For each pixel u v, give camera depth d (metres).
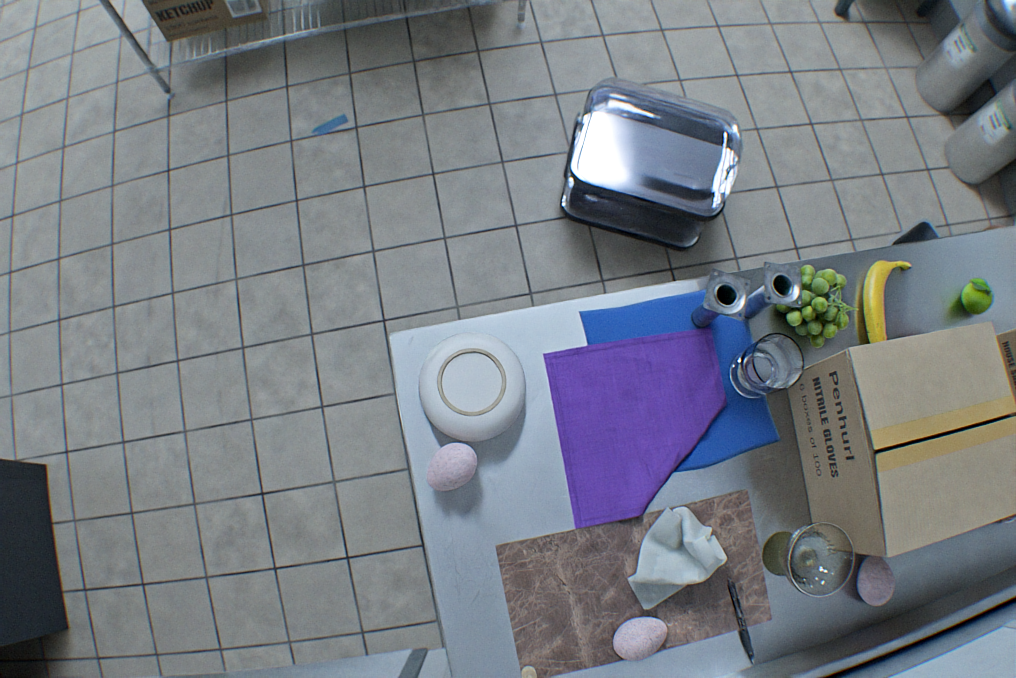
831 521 0.934
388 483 1.864
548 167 2.068
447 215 2.028
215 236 2.001
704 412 1.025
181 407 1.892
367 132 2.081
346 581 1.805
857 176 2.099
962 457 0.804
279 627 1.772
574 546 0.988
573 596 0.973
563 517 0.999
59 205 2.016
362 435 1.890
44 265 1.971
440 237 2.013
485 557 0.985
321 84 2.116
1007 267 1.104
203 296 1.961
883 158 2.117
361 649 1.767
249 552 1.813
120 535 1.807
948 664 0.784
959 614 0.877
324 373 1.923
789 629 0.968
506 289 1.985
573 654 0.955
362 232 2.011
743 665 0.956
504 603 0.971
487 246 2.010
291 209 2.023
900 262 1.079
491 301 1.977
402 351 1.045
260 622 1.772
